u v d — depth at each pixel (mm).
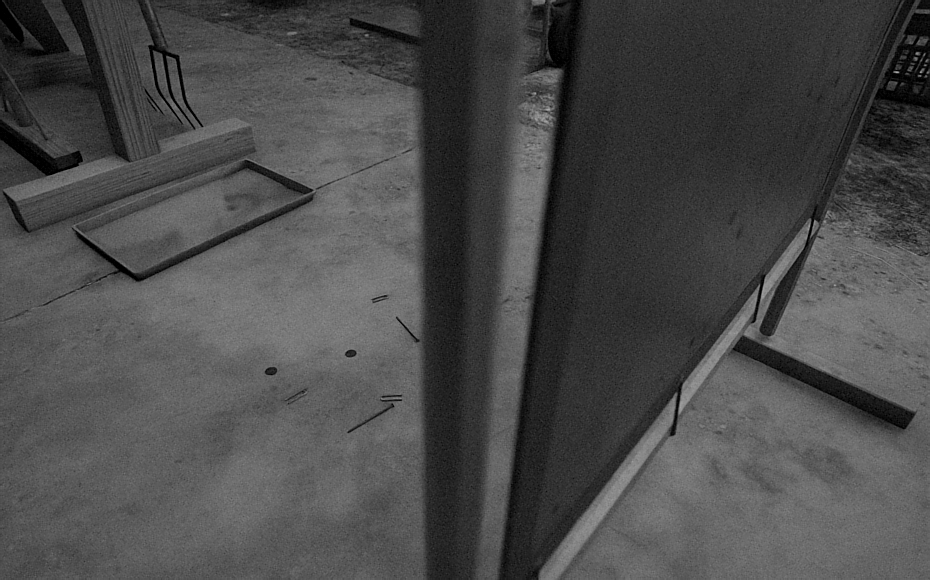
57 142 1613
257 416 998
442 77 145
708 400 1062
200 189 1634
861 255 1474
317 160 1814
